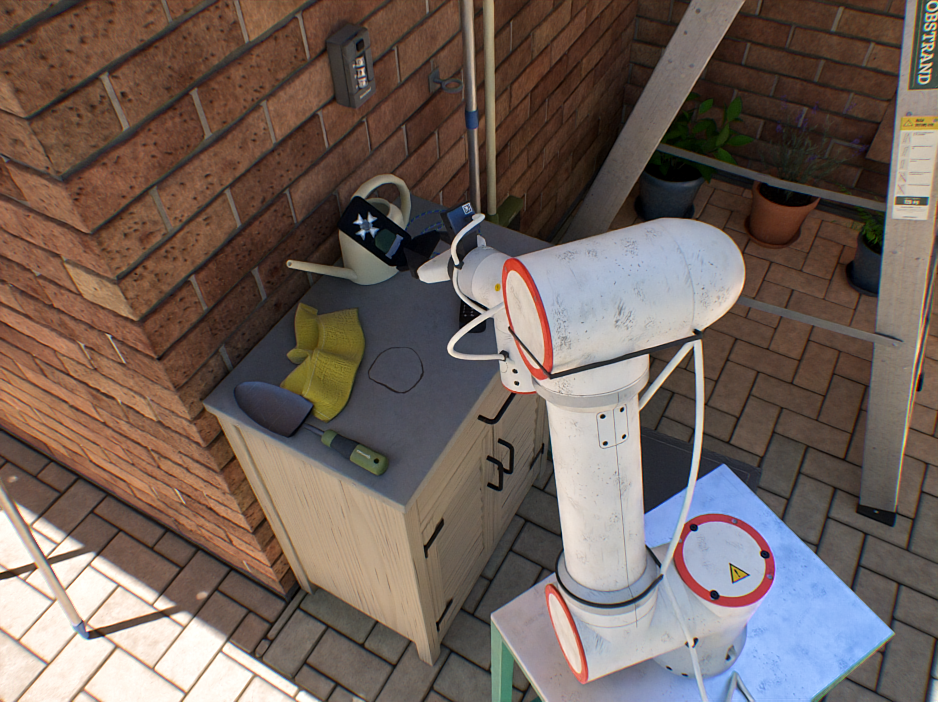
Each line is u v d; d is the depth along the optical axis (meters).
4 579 2.019
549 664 1.036
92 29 0.888
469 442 1.420
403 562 1.404
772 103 2.647
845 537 2.014
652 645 0.877
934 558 1.970
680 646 0.987
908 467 2.139
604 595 0.837
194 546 2.062
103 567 2.031
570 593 0.855
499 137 2.025
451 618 1.829
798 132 2.671
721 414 2.272
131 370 1.310
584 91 2.490
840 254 2.687
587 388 0.694
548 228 2.700
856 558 1.977
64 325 1.305
